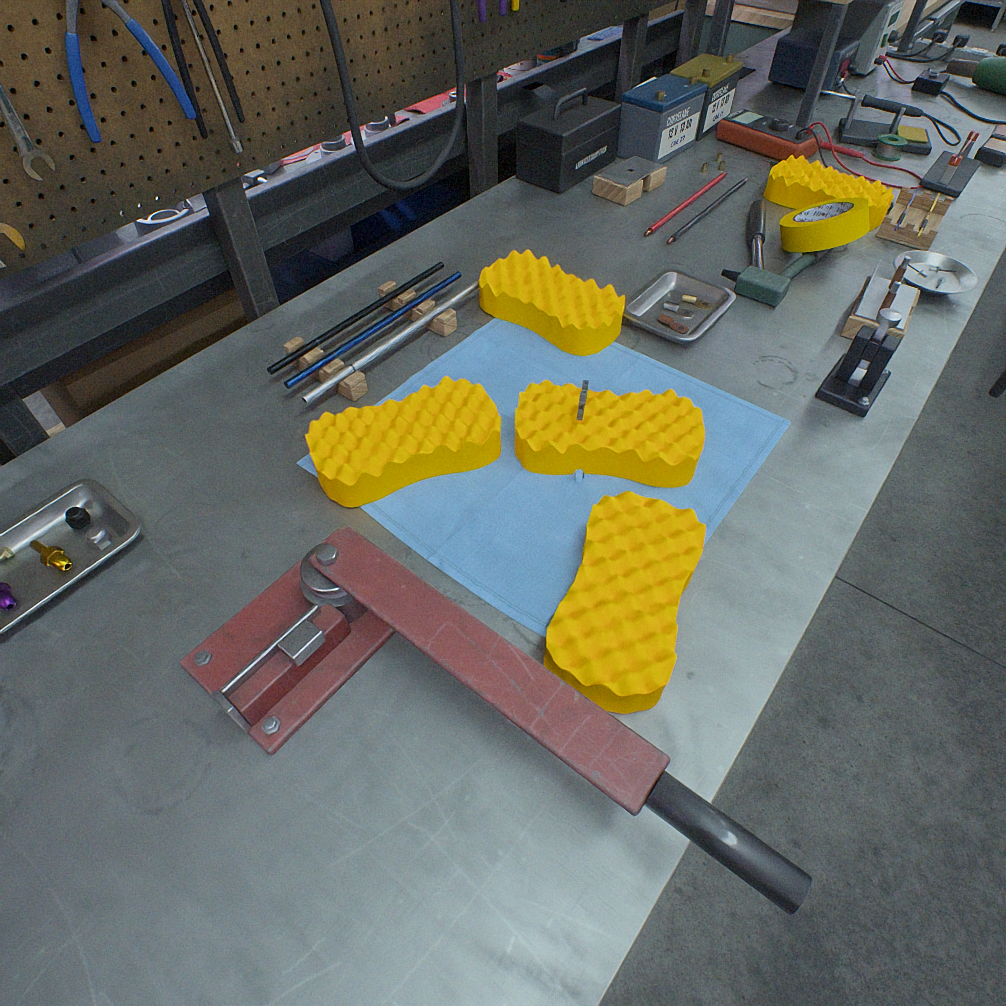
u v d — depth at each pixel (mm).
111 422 720
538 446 645
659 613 514
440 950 404
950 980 1099
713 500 646
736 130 1201
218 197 878
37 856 436
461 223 1018
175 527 623
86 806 458
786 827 1265
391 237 1551
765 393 753
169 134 781
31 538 607
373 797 464
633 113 1114
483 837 447
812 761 1348
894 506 1802
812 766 1341
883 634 1542
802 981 1102
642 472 648
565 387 697
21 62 634
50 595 548
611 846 443
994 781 1318
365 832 449
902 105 1198
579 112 1071
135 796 463
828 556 602
